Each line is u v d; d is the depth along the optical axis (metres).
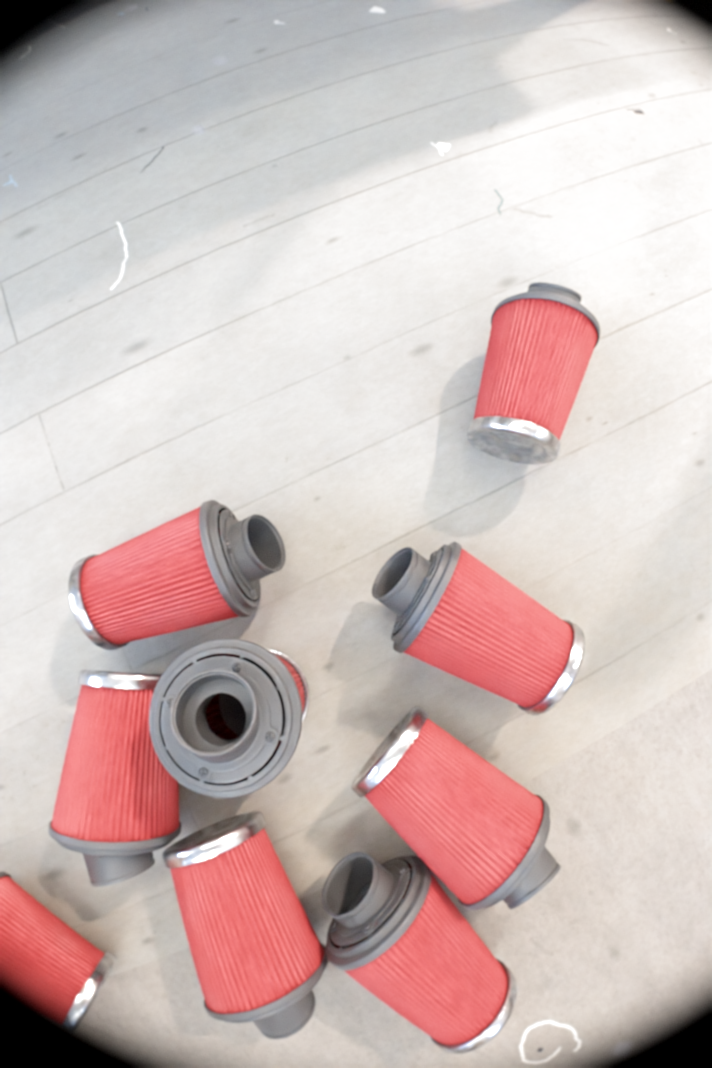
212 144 0.517
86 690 0.337
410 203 0.498
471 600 0.333
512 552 0.423
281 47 0.553
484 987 0.298
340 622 0.411
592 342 0.394
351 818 0.379
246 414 0.449
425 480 0.436
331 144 0.516
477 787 0.321
